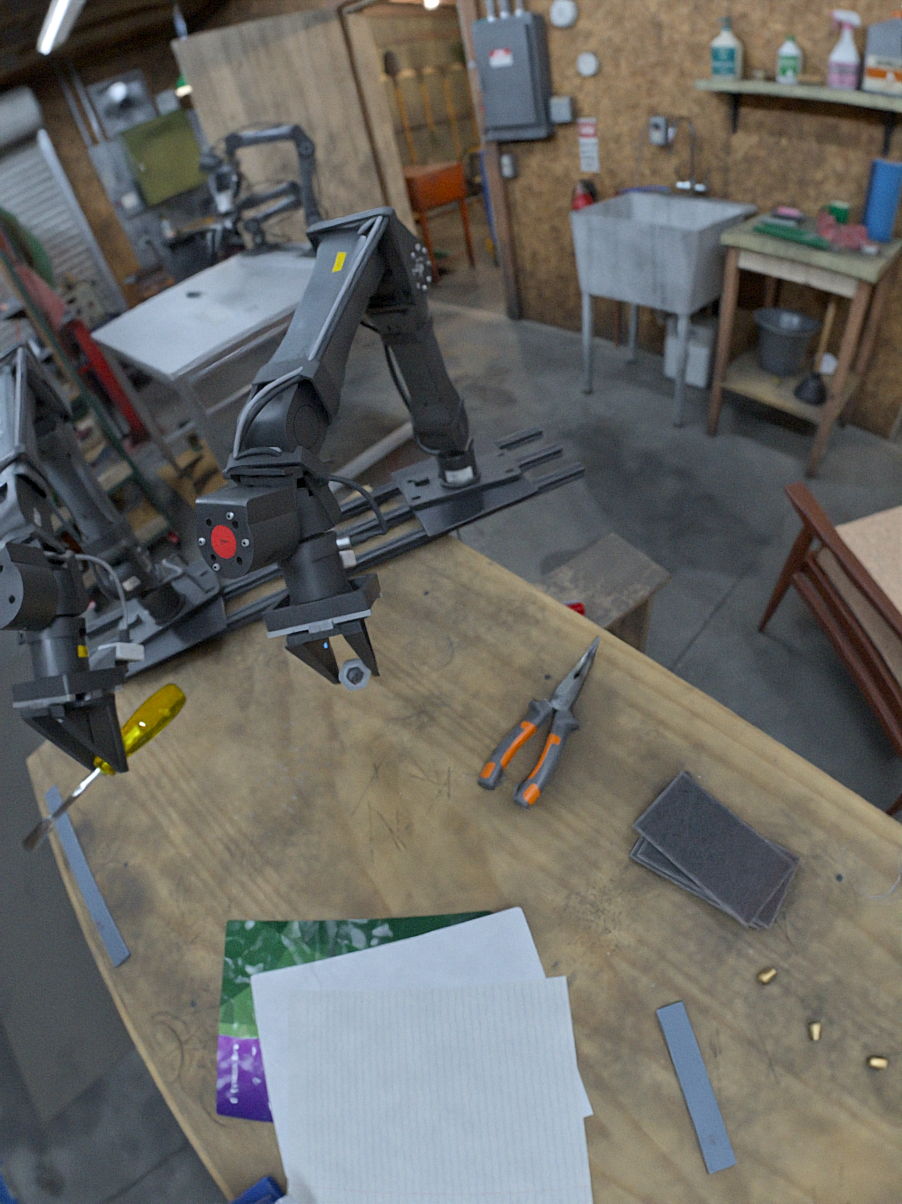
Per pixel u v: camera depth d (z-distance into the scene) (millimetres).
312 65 2264
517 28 1645
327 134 2595
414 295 517
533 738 601
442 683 667
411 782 592
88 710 445
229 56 1973
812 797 494
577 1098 368
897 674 1023
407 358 627
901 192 1275
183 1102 395
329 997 455
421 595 762
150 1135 897
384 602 766
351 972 469
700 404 2285
